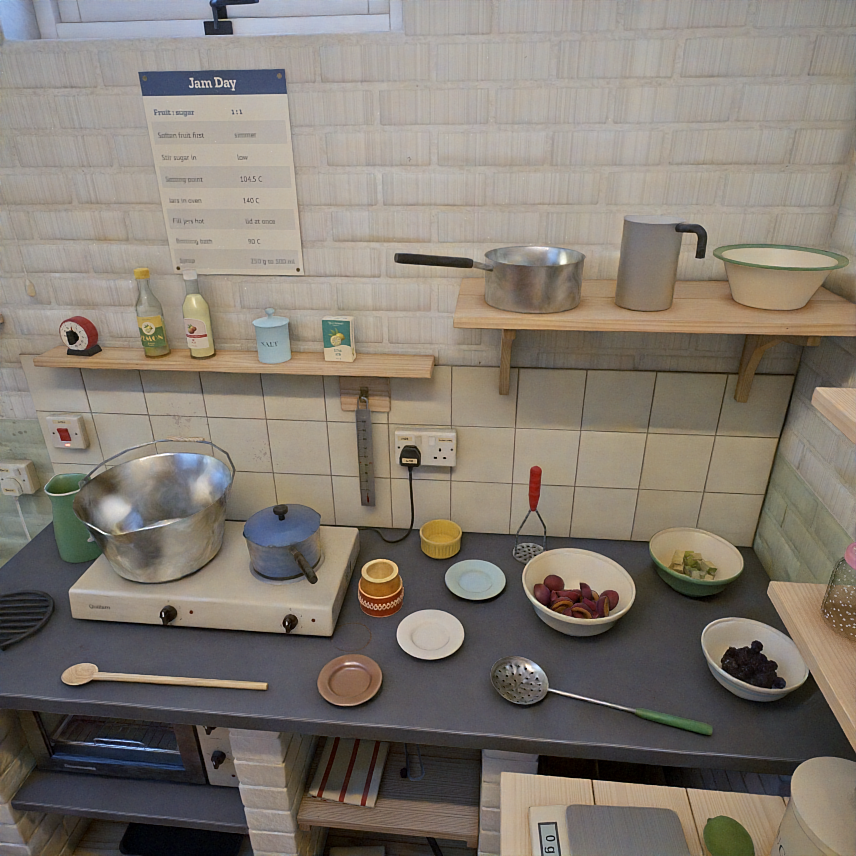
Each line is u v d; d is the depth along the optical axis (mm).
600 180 1281
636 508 1582
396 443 1532
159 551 1303
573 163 1270
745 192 1260
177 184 1365
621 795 1063
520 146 1267
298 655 1294
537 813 1021
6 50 1292
